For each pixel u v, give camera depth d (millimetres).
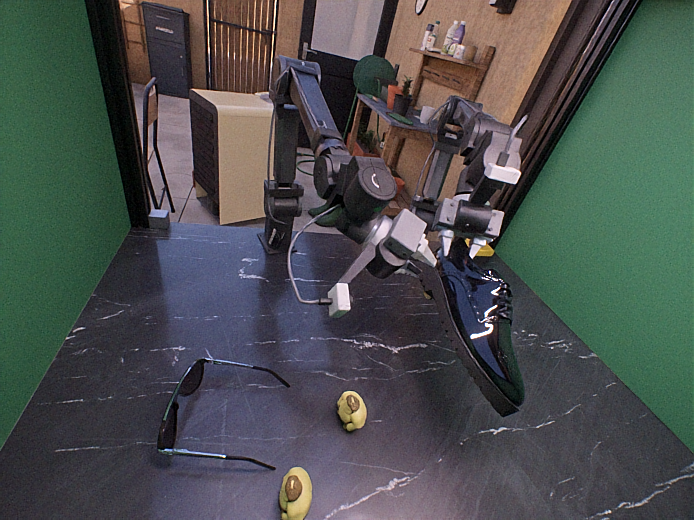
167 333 565
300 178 3129
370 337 664
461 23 1993
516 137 475
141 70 4578
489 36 1913
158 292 636
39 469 378
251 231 885
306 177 3184
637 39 724
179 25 4054
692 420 610
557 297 884
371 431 504
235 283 705
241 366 507
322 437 480
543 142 901
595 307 787
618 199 748
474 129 532
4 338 383
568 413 618
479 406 586
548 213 921
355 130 2786
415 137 2082
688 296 623
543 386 660
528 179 958
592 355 776
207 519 375
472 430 544
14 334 400
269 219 797
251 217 2201
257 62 4870
